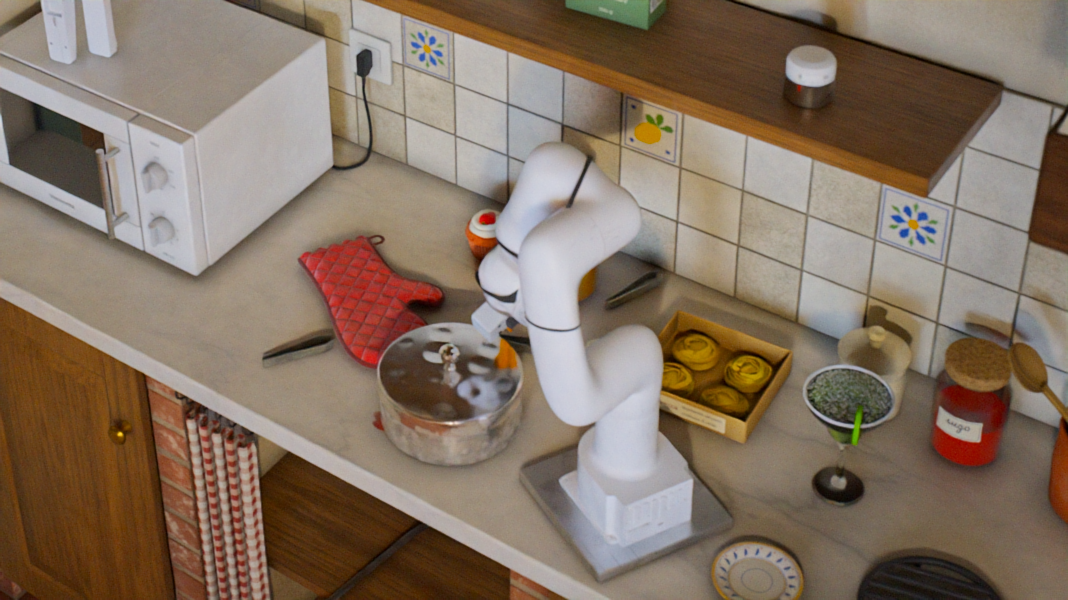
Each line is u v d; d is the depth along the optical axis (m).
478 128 3.021
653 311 2.821
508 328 2.656
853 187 2.600
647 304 2.835
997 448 2.496
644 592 2.368
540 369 2.286
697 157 2.756
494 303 2.510
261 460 3.108
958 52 2.409
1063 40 2.308
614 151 2.854
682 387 2.649
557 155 2.308
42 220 3.101
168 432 2.923
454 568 2.930
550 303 2.222
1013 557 2.381
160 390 2.886
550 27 2.553
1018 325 2.528
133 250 3.019
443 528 2.516
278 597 3.290
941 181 2.503
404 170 3.161
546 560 2.422
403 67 3.074
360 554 2.966
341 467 2.604
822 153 2.297
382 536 2.995
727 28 2.525
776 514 2.466
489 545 2.467
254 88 2.917
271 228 3.047
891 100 2.360
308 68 3.014
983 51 2.386
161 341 2.828
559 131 2.909
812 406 2.399
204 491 2.929
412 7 2.636
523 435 2.616
